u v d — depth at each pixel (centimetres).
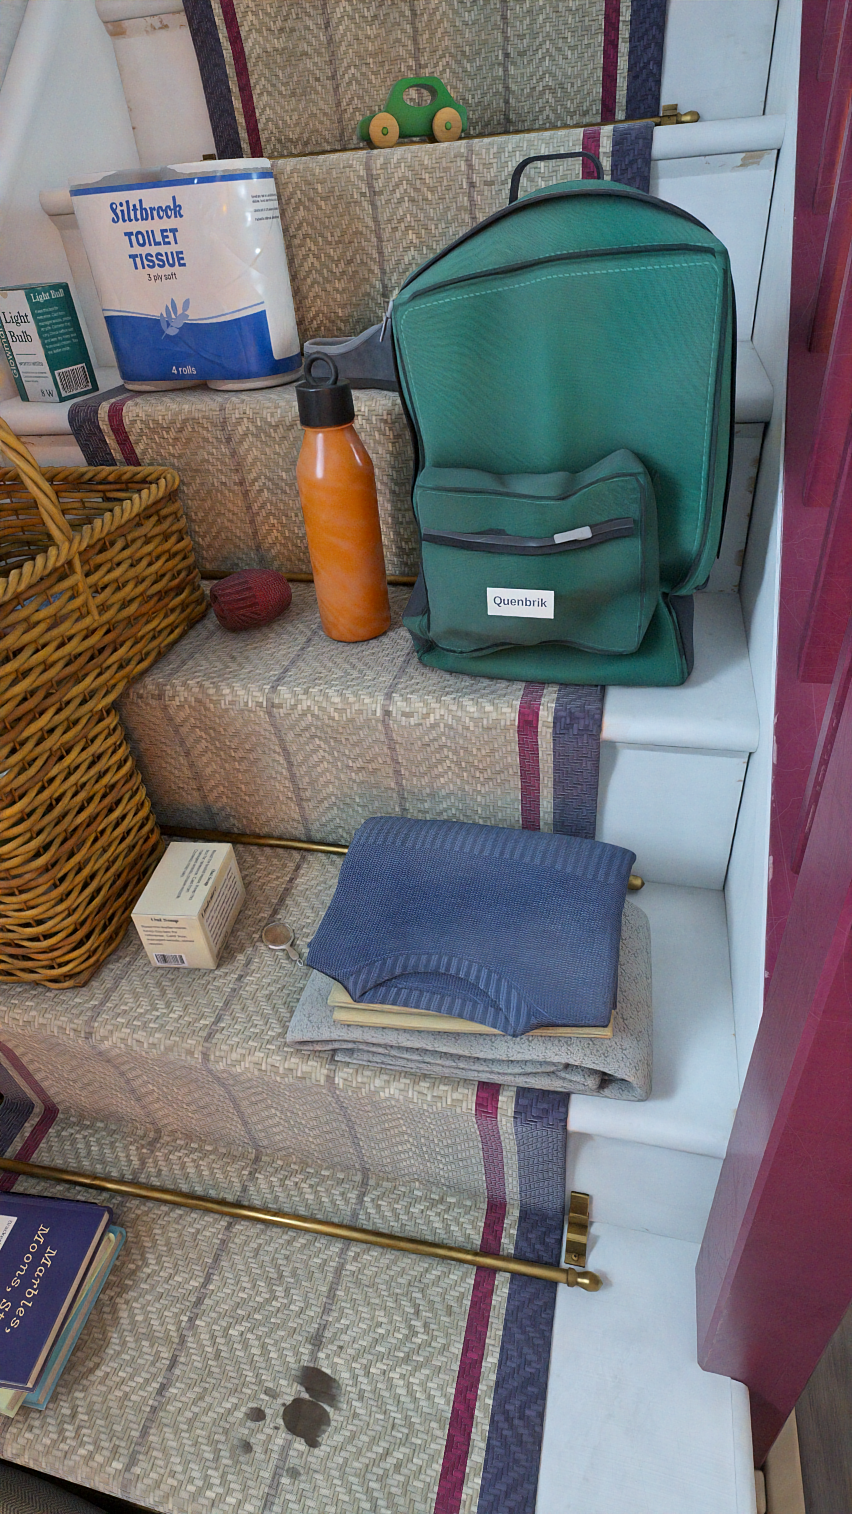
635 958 65.9
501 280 55.4
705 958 70.6
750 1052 57.1
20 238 95.3
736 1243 51.3
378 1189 75.7
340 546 74.0
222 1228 74.0
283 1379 64.2
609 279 53.6
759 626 68.7
